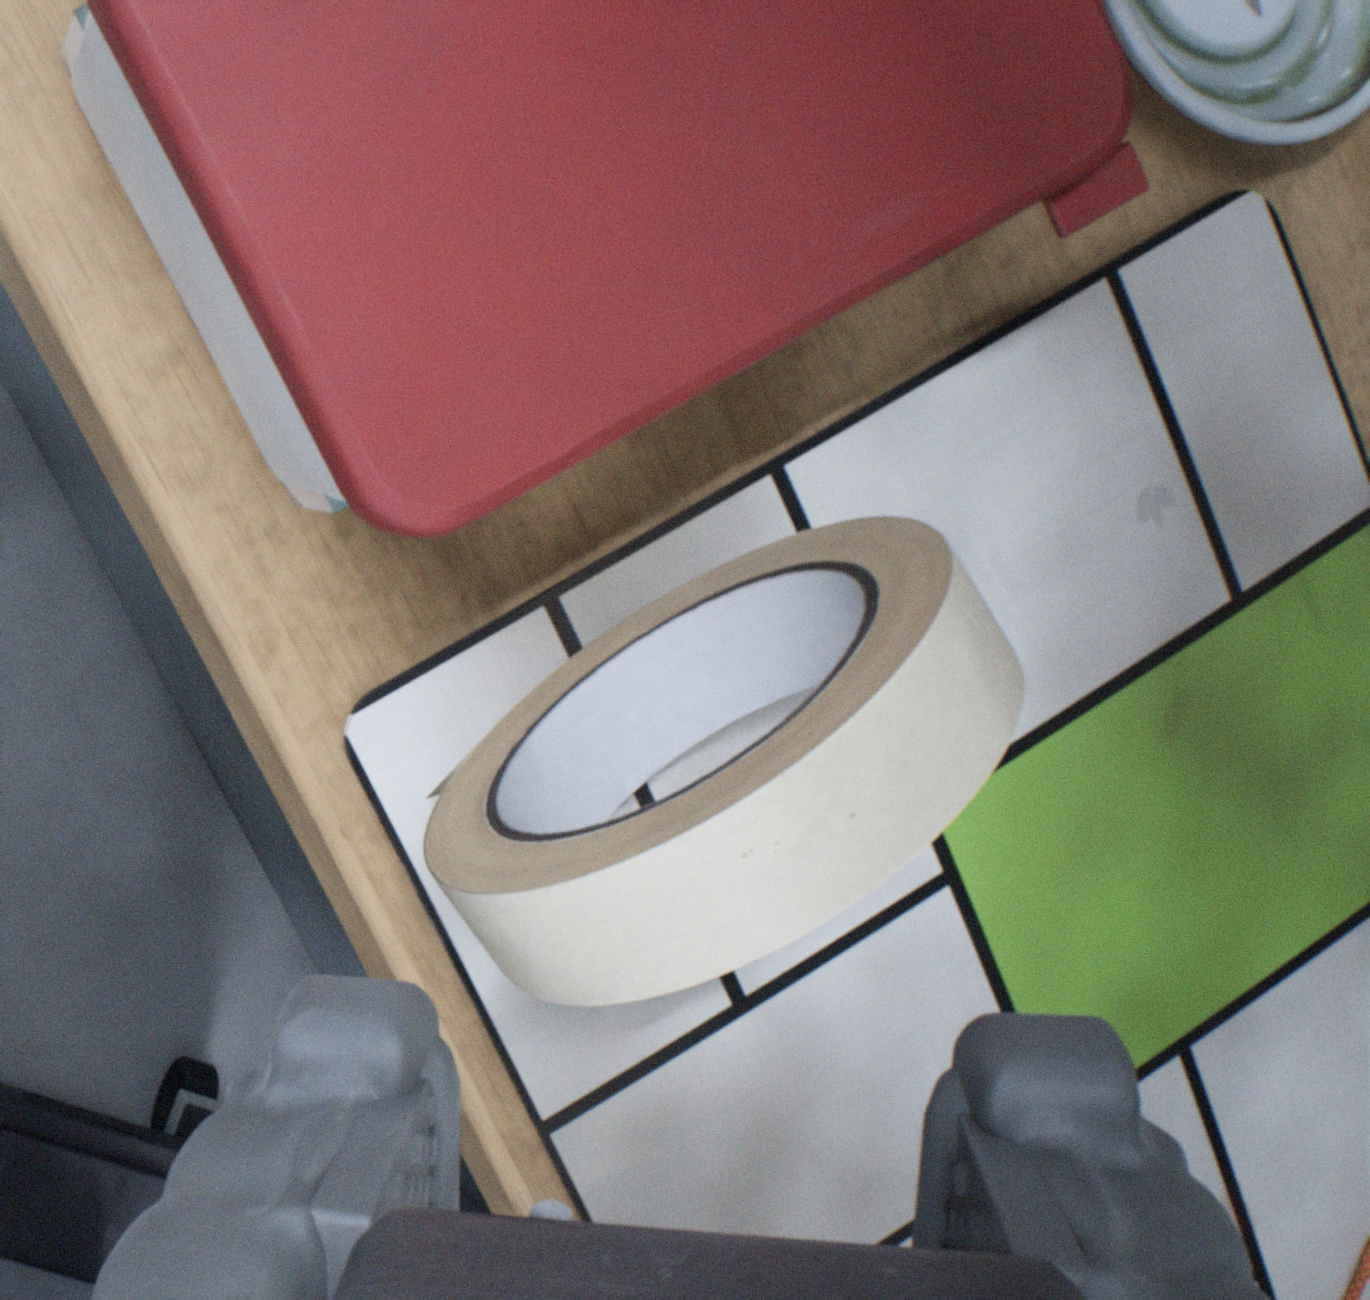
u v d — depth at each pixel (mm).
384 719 377
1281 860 412
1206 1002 414
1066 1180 145
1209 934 412
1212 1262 135
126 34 281
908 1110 405
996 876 401
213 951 1322
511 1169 398
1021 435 390
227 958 1324
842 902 278
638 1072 395
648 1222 399
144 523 388
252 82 283
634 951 293
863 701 275
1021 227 388
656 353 297
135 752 1296
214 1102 1254
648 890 286
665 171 294
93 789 1296
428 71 287
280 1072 177
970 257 387
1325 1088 422
